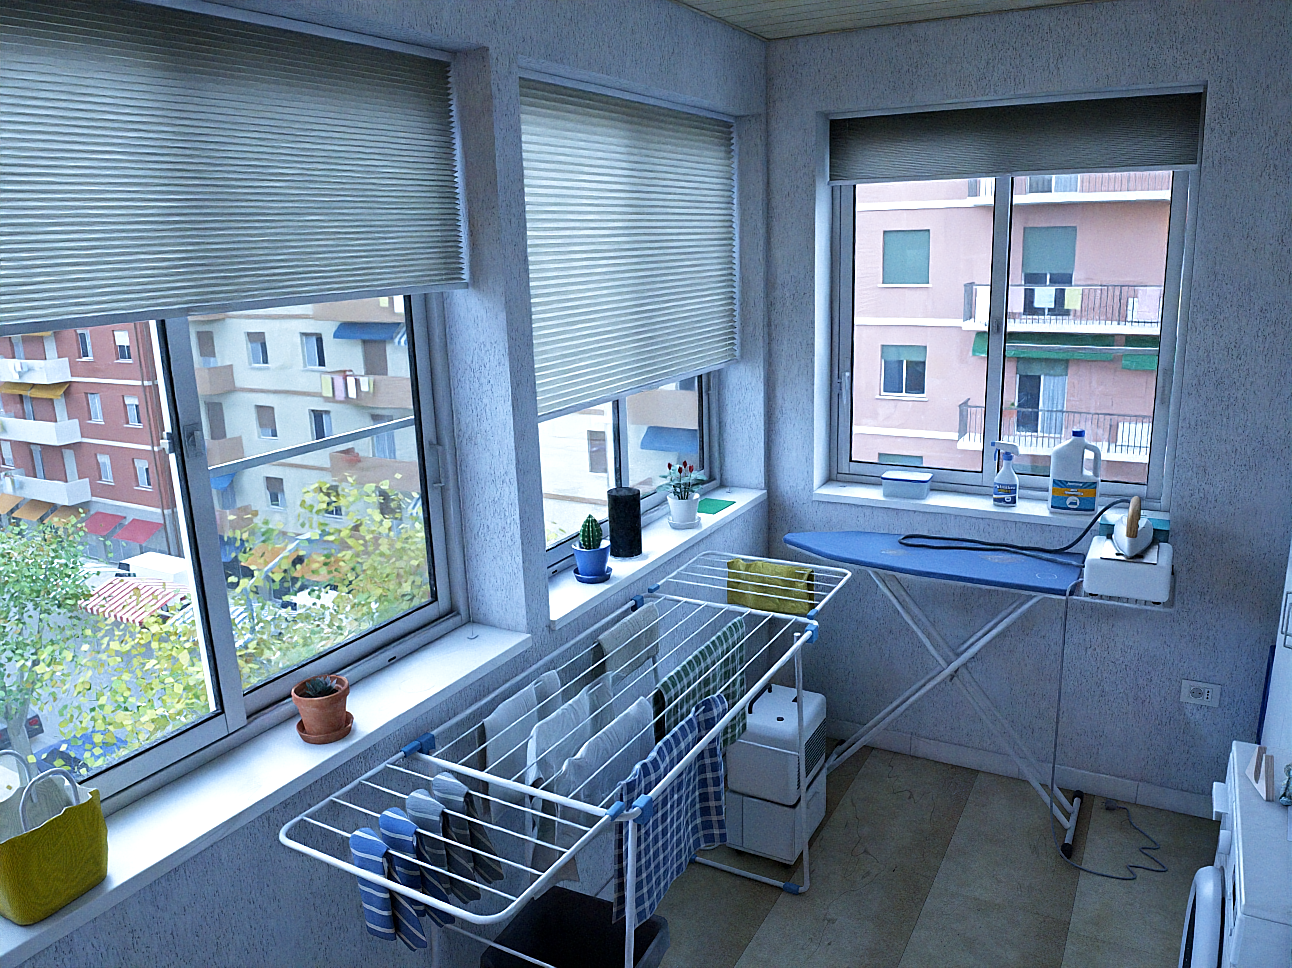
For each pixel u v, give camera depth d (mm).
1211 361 2845
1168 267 3025
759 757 2921
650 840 1920
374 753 1931
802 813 2751
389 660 2204
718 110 3182
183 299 1591
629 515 2857
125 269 1482
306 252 1796
